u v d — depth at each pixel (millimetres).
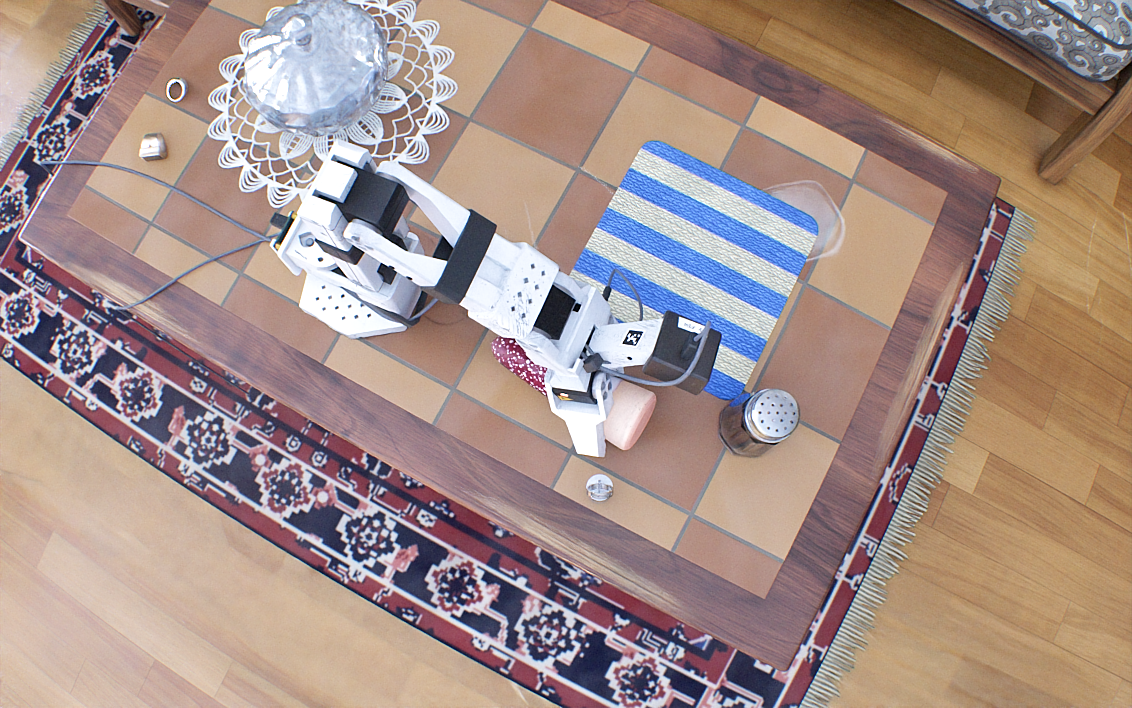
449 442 799
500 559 1267
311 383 812
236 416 1315
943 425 1299
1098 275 1347
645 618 1247
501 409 803
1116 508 1267
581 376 702
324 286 815
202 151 861
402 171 582
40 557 1277
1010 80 1422
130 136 868
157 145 843
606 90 866
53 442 1316
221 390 1323
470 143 856
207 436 1309
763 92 865
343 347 817
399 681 1239
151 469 1305
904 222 834
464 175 850
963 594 1249
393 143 857
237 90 875
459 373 810
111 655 1246
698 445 794
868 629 1242
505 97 866
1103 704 1202
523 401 804
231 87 874
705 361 666
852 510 781
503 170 850
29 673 1237
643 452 794
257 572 1272
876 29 1442
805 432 795
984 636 1234
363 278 669
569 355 673
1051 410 1303
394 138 858
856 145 851
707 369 664
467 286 611
